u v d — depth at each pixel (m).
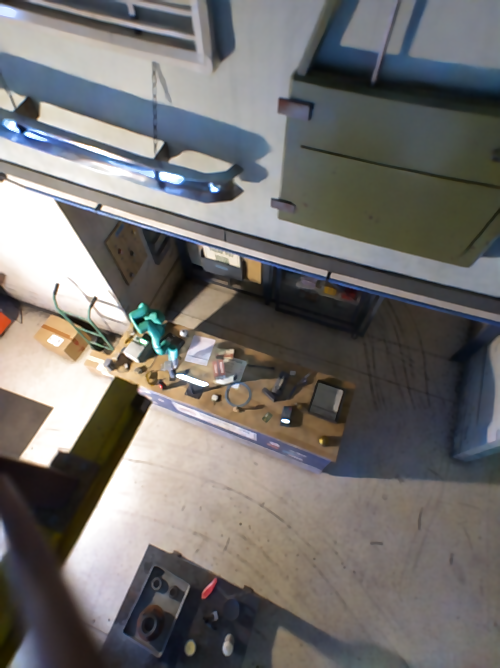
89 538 3.676
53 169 2.319
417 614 3.342
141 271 3.915
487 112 1.197
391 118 1.289
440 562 3.498
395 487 3.774
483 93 1.225
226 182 1.779
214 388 3.296
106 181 2.216
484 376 3.760
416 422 4.054
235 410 3.180
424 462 3.872
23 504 0.491
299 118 1.384
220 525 3.672
